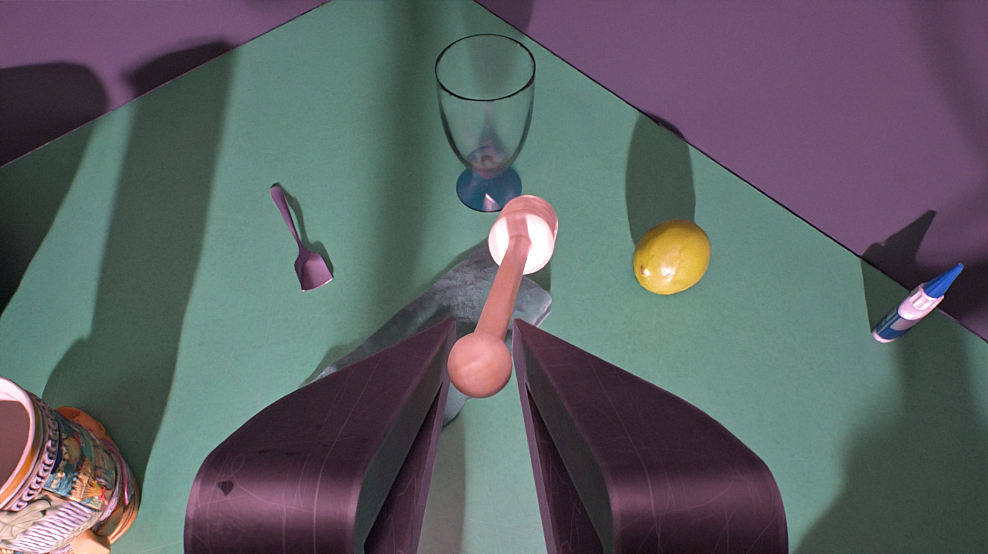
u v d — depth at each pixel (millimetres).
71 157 662
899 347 505
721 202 593
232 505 69
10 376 525
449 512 450
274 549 69
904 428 469
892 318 482
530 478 461
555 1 668
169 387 513
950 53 405
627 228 581
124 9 641
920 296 460
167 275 574
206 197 624
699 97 590
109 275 577
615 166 623
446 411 479
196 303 556
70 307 559
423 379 106
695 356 508
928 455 458
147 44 679
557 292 546
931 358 498
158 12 665
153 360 527
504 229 189
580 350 117
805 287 539
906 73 433
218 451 74
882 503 441
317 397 92
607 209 594
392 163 638
